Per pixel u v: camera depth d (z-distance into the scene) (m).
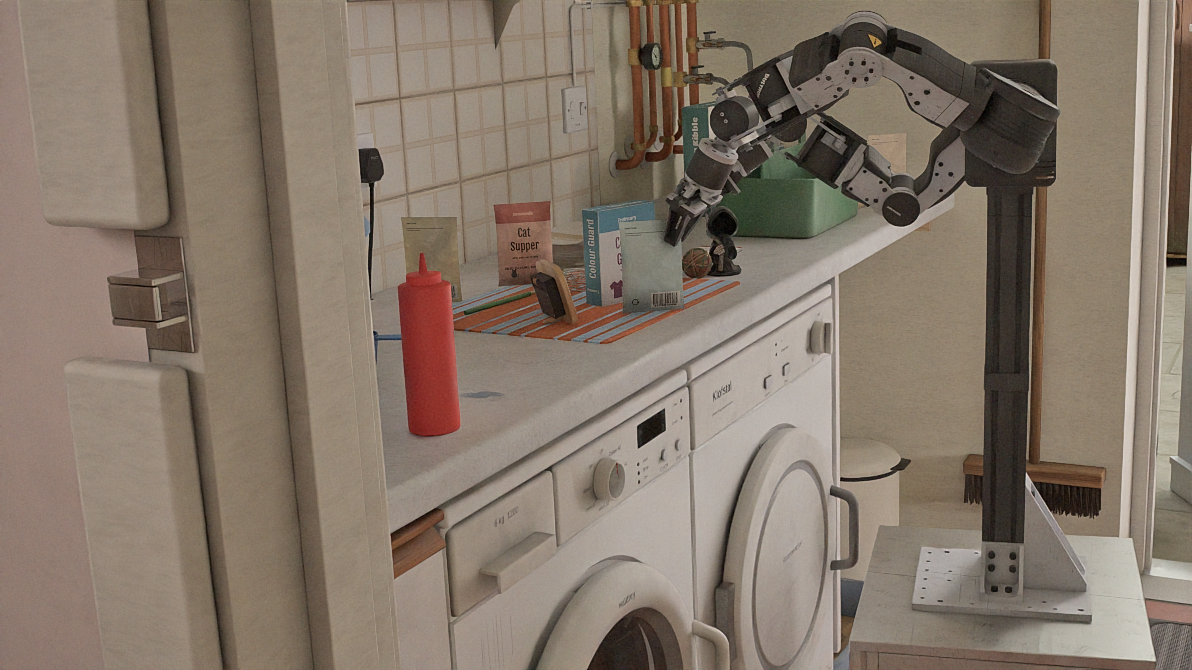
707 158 1.930
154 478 0.539
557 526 1.667
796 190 2.548
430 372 1.488
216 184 0.534
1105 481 3.086
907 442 3.281
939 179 2.154
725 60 3.284
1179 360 5.091
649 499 1.888
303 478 0.582
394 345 1.916
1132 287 3.025
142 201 0.512
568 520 1.685
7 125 0.556
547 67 2.698
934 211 2.965
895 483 3.145
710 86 3.315
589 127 2.860
